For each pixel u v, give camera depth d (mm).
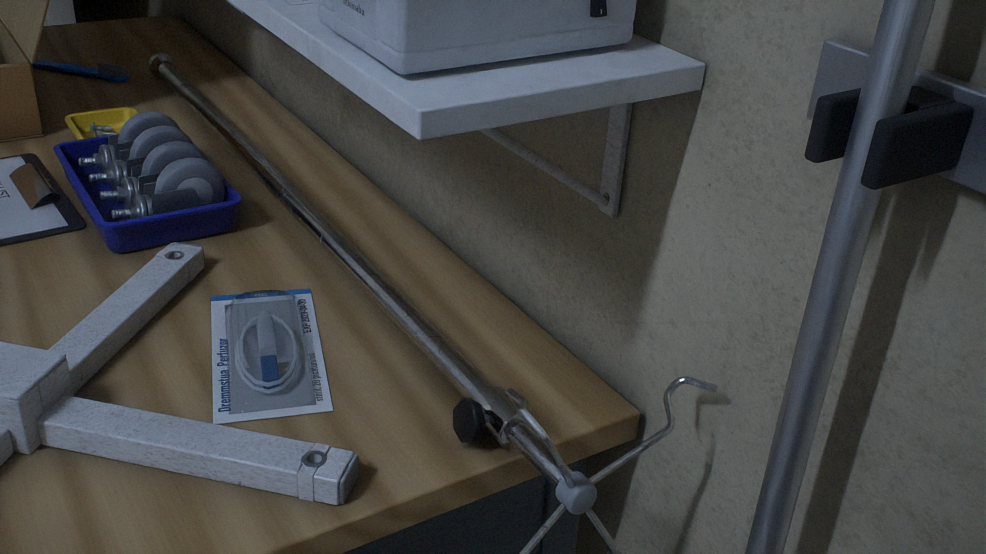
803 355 580
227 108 1398
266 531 690
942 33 534
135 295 906
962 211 547
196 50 1618
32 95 1244
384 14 612
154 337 891
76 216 1081
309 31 705
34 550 666
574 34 672
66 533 681
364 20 639
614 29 689
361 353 885
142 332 897
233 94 1449
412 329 880
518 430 762
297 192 1102
